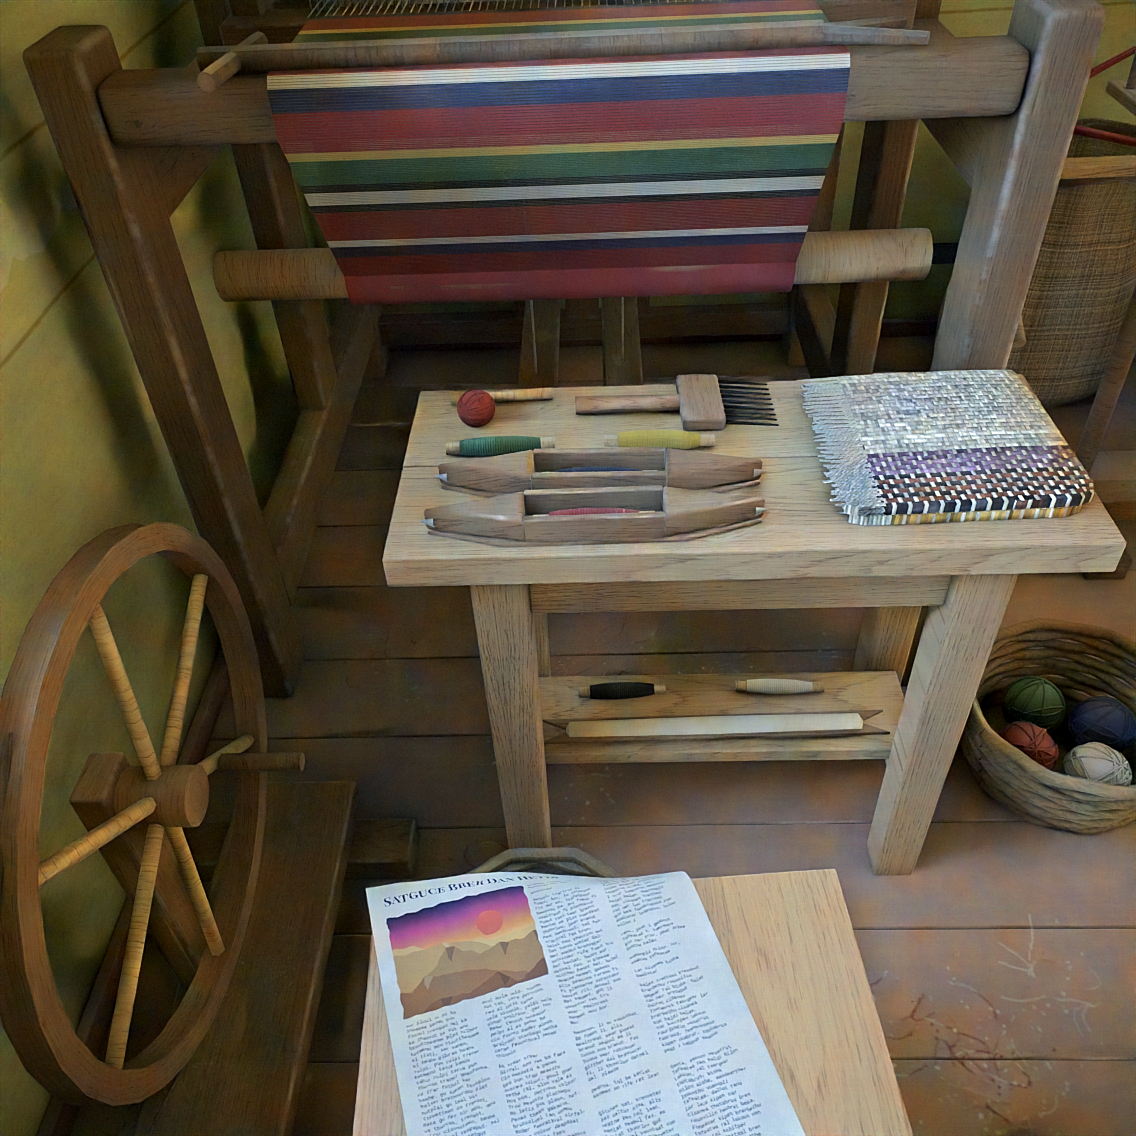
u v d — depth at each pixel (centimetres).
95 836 72.8
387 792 129.3
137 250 98.0
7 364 95.0
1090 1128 97.3
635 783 128.8
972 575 86.3
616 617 151.4
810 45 87.7
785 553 82.2
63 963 102.6
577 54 87.9
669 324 199.3
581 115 89.0
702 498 82.7
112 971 109.1
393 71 87.7
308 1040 100.6
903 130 132.7
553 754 111.5
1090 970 108.7
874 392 96.6
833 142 91.8
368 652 148.0
